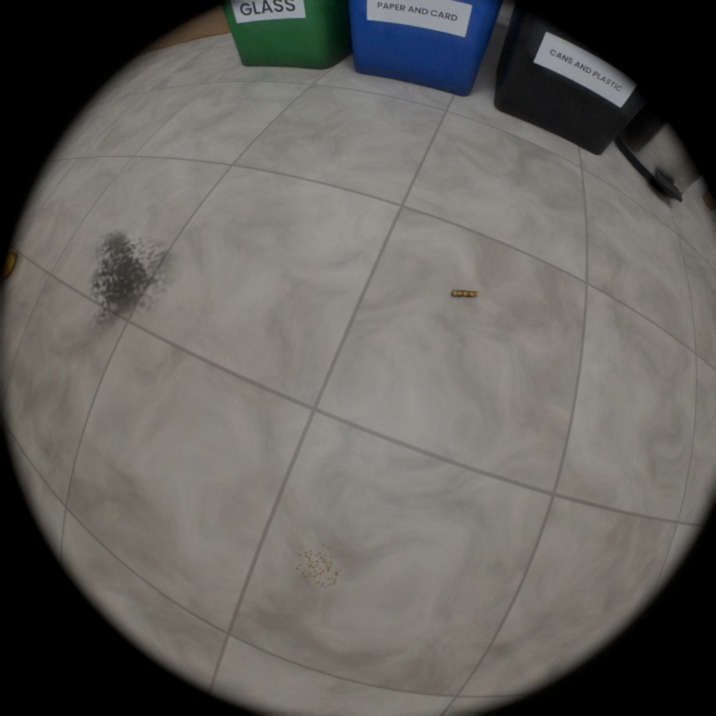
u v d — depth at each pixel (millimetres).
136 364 296
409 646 222
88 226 357
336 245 344
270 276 330
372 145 398
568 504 266
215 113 433
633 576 233
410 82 463
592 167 421
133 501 253
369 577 246
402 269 337
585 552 249
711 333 336
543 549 253
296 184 371
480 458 280
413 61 411
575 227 370
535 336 319
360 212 359
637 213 397
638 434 287
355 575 246
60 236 355
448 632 227
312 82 461
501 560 251
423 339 314
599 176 415
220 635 215
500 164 399
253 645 215
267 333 311
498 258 346
